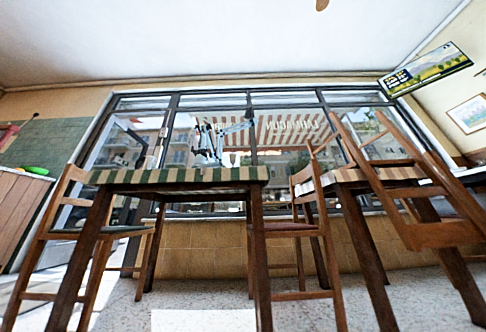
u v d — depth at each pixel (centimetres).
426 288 75.8
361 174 68.6
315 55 190.5
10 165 153.0
